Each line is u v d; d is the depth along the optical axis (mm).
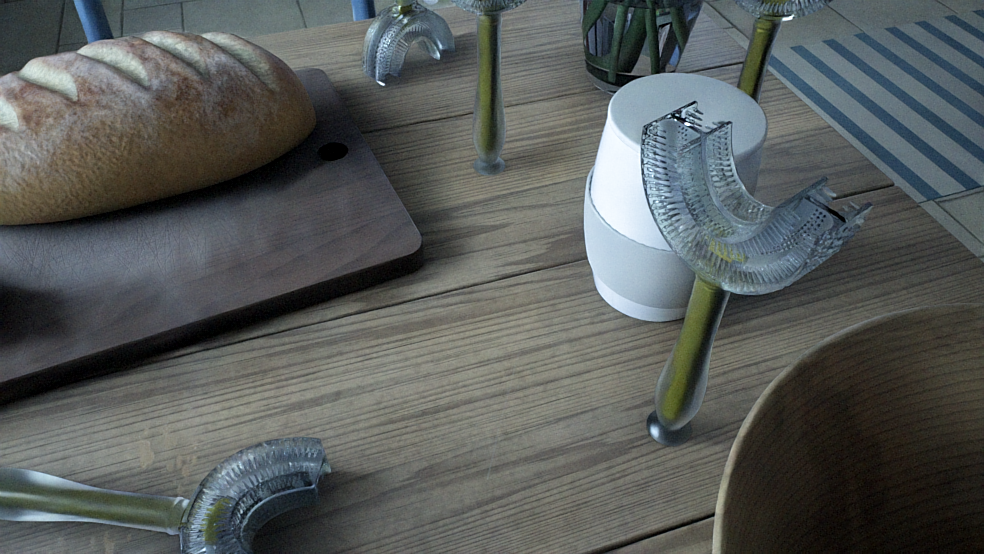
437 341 430
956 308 293
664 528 352
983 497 320
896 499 319
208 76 464
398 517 355
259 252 455
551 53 655
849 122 1878
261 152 488
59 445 382
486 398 402
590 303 450
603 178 391
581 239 489
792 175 536
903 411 310
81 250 456
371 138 567
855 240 489
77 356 400
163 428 389
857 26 2238
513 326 438
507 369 416
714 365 418
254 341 429
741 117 374
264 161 494
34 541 347
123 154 442
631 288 415
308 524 352
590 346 427
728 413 396
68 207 450
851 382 294
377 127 577
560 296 454
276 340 430
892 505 319
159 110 446
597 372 414
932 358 301
